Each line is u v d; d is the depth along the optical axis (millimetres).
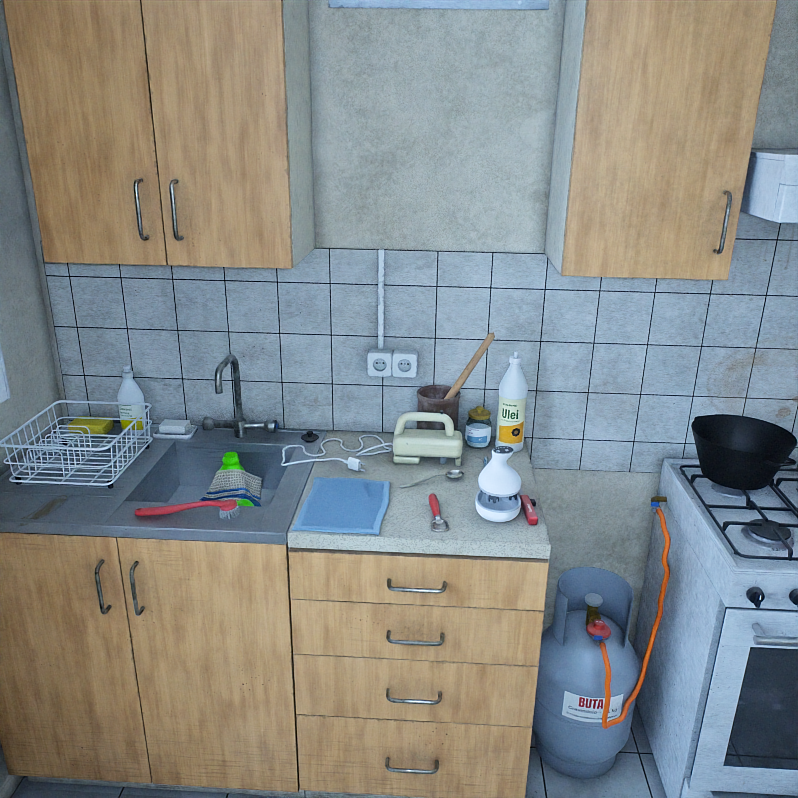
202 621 1762
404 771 1847
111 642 1800
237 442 2129
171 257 1725
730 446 2058
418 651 1758
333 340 2106
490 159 1910
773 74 1802
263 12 1528
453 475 1934
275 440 2146
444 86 1854
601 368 2091
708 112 1548
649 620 2250
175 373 2170
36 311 2081
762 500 1945
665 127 1563
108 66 1582
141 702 1864
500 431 2073
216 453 2139
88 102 1611
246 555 1687
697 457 2173
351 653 1771
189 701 1854
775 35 1771
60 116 1625
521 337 2071
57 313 2124
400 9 1797
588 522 2278
